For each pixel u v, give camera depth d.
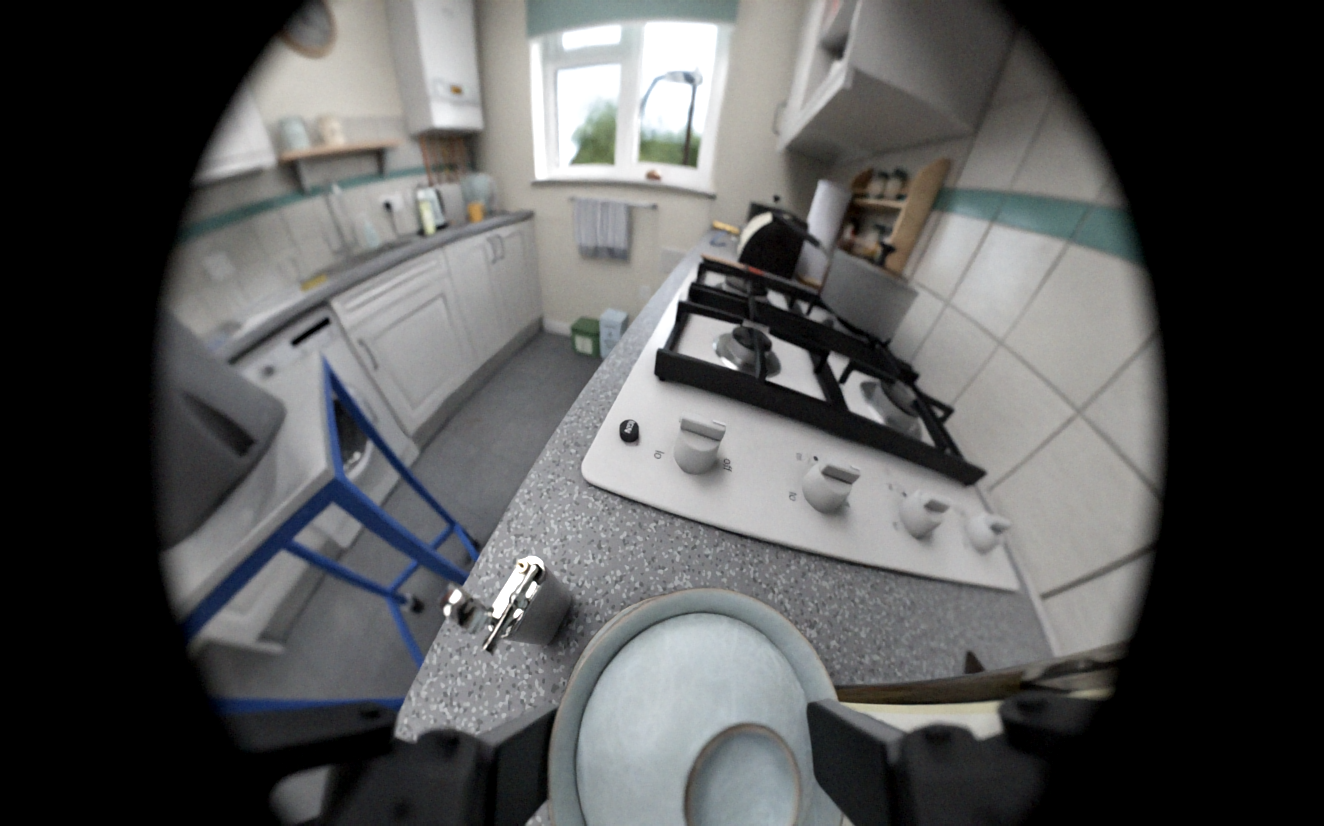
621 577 0.143
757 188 1.094
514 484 1.137
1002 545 0.163
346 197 0.659
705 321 0.372
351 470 0.725
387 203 0.854
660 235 1.405
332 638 0.512
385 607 0.661
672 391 0.252
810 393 0.284
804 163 0.940
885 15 0.159
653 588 0.141
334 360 0.607
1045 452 0.139
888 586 0.144
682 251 1.427
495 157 1.235
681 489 0.182
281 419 0.175
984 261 0.229
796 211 1.101
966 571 0.142
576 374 1.732
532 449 1.284
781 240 0.633
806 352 0.358
